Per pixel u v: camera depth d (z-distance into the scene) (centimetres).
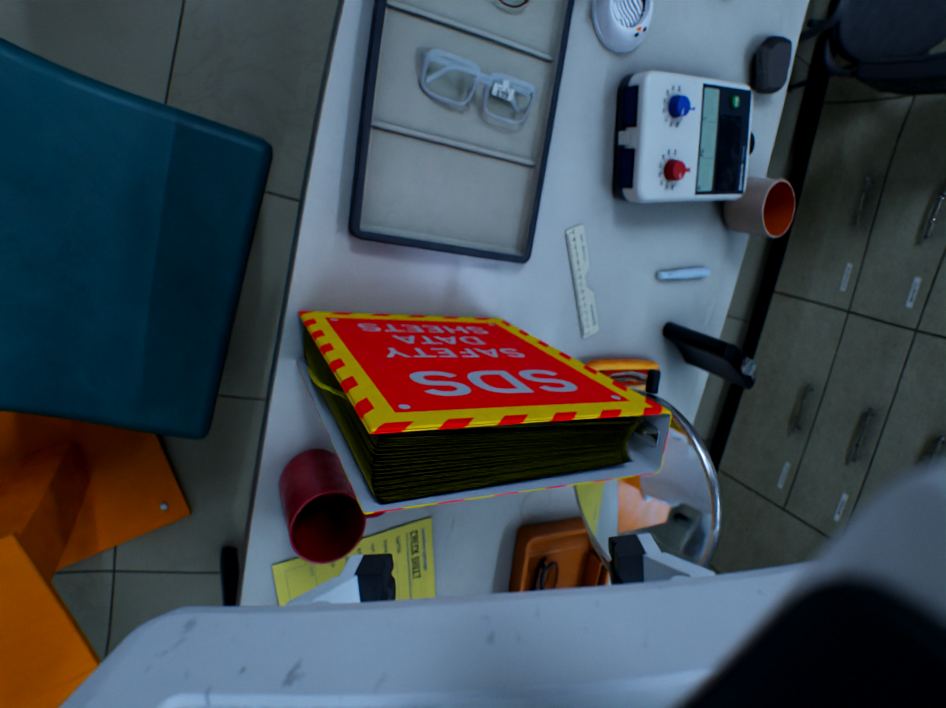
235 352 129.3
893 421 153.7
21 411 71.8
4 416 109.6
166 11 105.4
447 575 78.9
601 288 78.0
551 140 68.5
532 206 67.6
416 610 14.0
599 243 75.9
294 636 13.2
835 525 165.1
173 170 72.9
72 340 72.2
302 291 59.8
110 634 131.8
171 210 74.0
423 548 75.5
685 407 92.5
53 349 71.3
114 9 101.8
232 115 116.4
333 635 13.2
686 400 92.2
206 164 74.6
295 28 117.2
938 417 143.7
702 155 72.8
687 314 87.1
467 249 64.8
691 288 86.0
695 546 49.7
